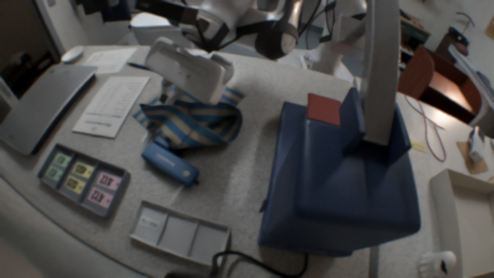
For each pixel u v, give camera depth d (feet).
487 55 3.186
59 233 0.641
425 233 0.959
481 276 0.657
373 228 0.449
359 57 0.838
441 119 1.652
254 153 1.280
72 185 1.049
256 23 1.157
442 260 0.670
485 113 2.935
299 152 0.586
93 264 0.507
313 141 0.580
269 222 0.822
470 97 2.825
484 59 3.369
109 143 1.269
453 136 1.515
